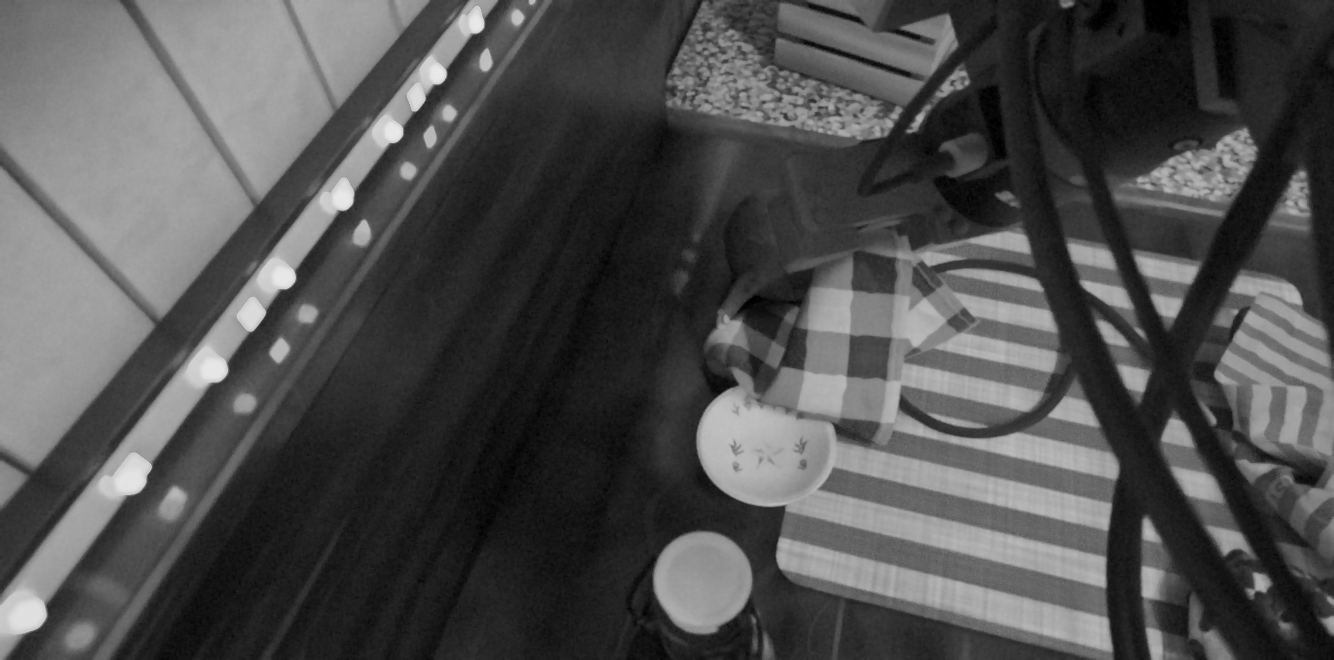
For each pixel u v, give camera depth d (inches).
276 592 9.64
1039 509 16.61
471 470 14.83
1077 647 14.94
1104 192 5.56
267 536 9.24
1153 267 20.63
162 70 7.47
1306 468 16.30
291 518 9.63
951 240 11.01
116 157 7.17
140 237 7.60
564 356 18.93
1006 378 18.58
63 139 6.66
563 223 16.90
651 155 22.92
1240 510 4.26
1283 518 15.99
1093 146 5.79
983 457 17.35
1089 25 7.44
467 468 14.63
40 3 6.24
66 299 6.99
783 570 15.86
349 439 10.53
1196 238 21.35
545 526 16.51
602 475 17.21
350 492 10.83
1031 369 18.73
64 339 7.05
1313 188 4.49
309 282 9.15
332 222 9.65
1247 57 6.53
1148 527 16.36
